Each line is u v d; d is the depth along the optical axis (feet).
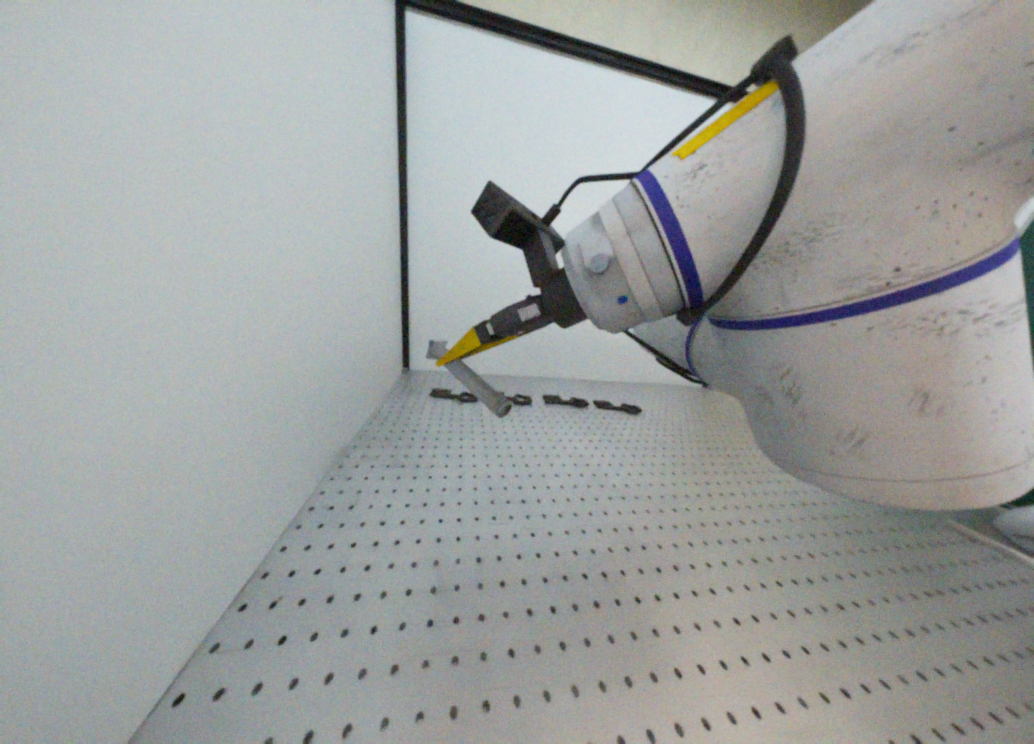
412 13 1.765
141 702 0.506
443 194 2.170
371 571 0.819
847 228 0.318
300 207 0.885
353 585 0.777
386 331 1.976
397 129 1.928
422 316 2.509
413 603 0.750
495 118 2.036
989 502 0.376
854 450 0.424
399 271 2.247
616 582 0.869
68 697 0.406
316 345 1.036
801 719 0.614
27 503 0.355
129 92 0.432
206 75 0.553
